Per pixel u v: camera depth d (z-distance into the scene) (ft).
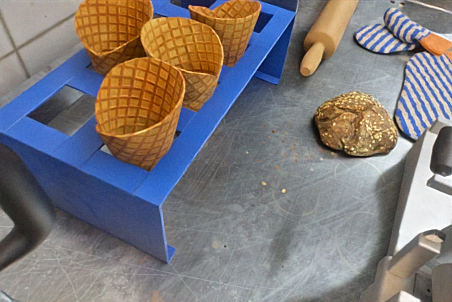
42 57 1.514
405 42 2.182
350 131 1.555
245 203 1.372
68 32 1.590
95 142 1.008
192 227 1.288
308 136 1.632
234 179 1.440
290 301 1.151
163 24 1.108
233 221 1.318
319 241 1.296
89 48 1.104
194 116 1.109
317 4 2.449
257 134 1.611
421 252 0.819
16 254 0.692
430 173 1.377
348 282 1.208
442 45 2.188
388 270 0.932
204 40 1.160
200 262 1.207
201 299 1.130
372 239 1.321
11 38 1.347
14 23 1.334
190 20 1.131
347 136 1.556
